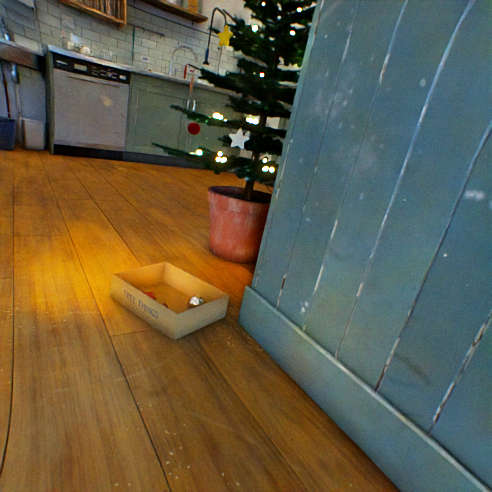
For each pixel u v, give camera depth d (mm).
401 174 531
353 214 607
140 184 2480
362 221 592
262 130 1043
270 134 1068
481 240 440
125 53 3522
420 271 510
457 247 465
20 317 786
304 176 707
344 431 625
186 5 3506
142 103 3268
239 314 912
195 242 1487
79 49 3099
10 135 2862
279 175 774
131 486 476
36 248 1154
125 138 3319
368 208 581
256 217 1251
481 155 437
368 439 581
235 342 838
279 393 698
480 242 441
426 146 495
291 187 741
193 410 619
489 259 434
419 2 502
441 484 488
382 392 572
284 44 1039
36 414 556
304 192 708
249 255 1337
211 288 949
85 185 2154
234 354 793
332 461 567
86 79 2922
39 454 500
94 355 710
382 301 566
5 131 2827
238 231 1274
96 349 729
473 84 443
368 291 588
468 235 453
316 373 680
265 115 1238
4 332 729
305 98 696
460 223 461
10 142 2885
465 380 463
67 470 484
